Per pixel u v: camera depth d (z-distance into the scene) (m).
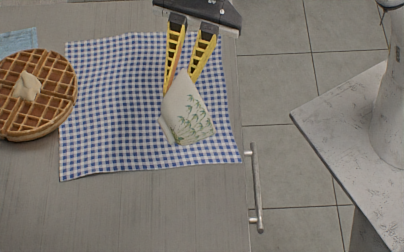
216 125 1.270
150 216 1.156
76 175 1.206
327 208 2.361
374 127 1.481
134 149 1.240
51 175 1.209
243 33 2.879
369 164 1.459
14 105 1.287
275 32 2.880
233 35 1.008
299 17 2.932
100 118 1.284
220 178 1.200
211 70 1.352
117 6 1.470
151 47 1.393
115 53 1.384
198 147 1.240
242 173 1.206
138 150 1.238
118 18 1.447
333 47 2.822
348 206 2.365
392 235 1.356
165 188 1.189
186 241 1.127
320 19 2.923
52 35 1.420
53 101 1.291
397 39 1.335
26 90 1.285
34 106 1.282
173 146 1.242
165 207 1.166
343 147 1.487
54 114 1.264
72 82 1.316
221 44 1.397
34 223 1.151
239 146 1.242
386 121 1.436
